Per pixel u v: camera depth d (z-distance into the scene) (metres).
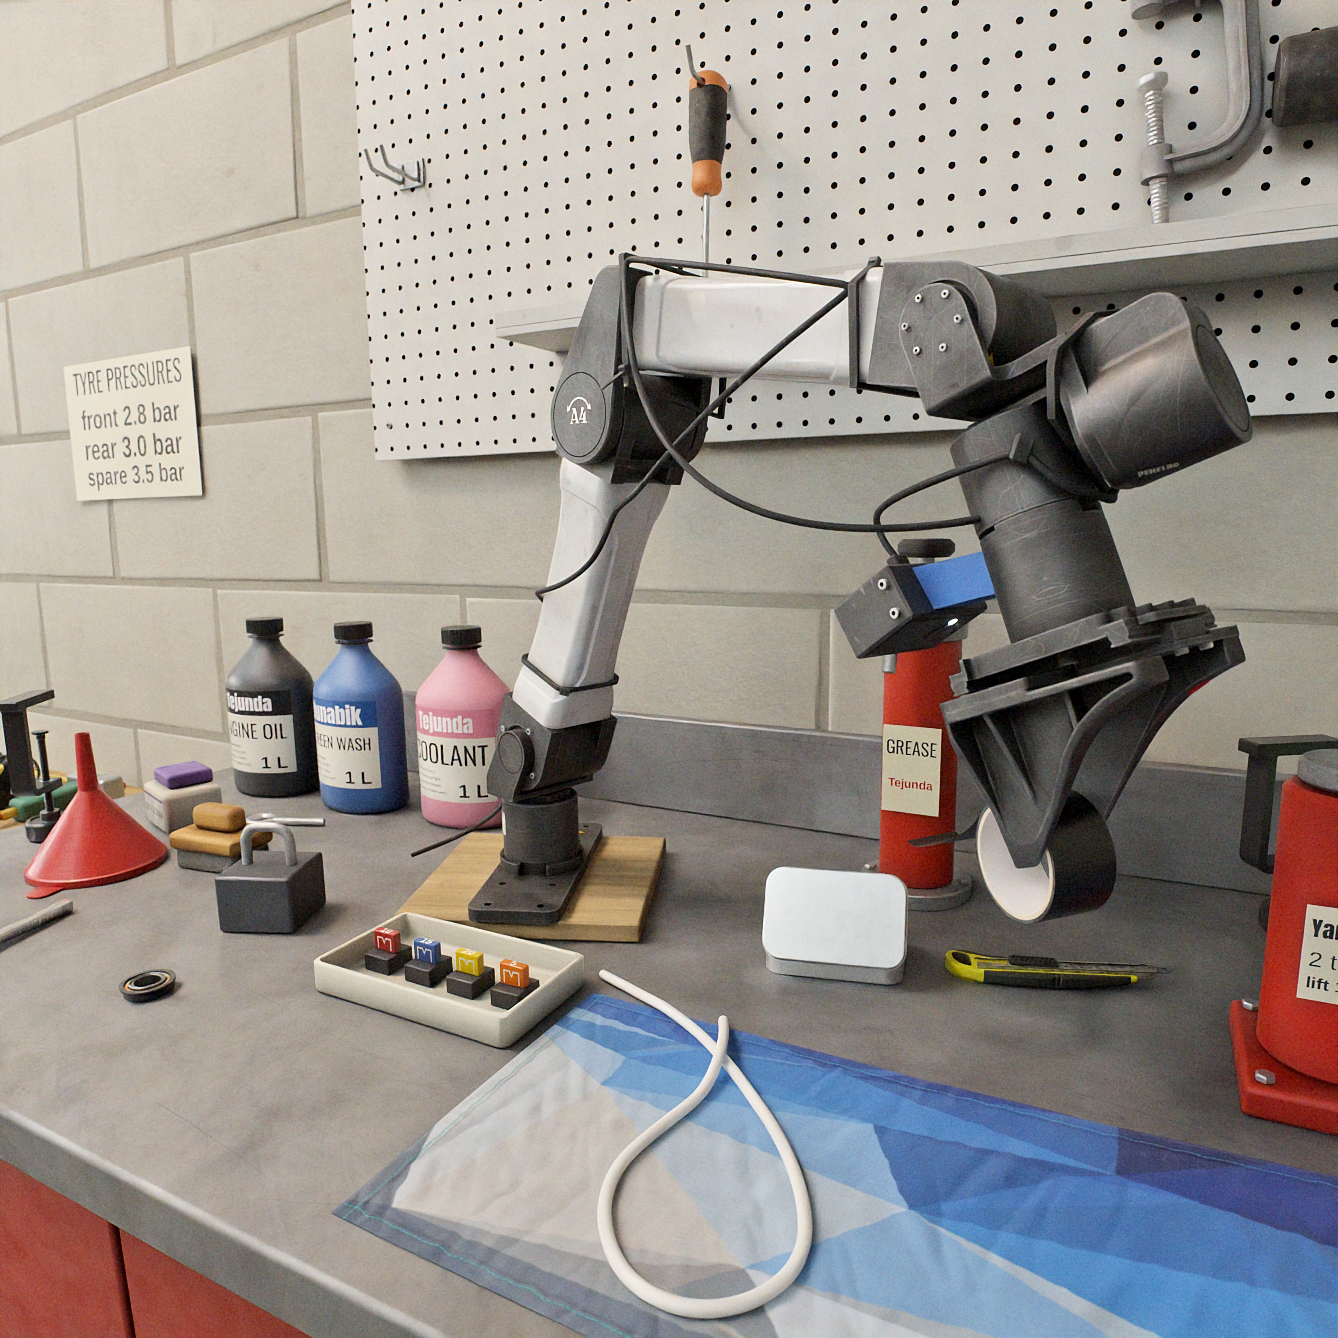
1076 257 0.645
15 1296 0.548
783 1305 0.359
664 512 0.959
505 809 0.747
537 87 0.925
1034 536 0.414
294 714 1.037
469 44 0.953
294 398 1.175
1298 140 0.653
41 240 1.371
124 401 1.326
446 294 1.014
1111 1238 0.389
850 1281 0.370
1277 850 0.484
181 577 1.331
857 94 0.787
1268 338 0.680
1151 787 0.767
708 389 0.634
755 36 0.818
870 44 0.775
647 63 0.868
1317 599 0.711
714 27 0.834
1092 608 0.405
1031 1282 0.368
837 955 0.607
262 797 1.049
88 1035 0.558
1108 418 0.386
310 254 1.128
